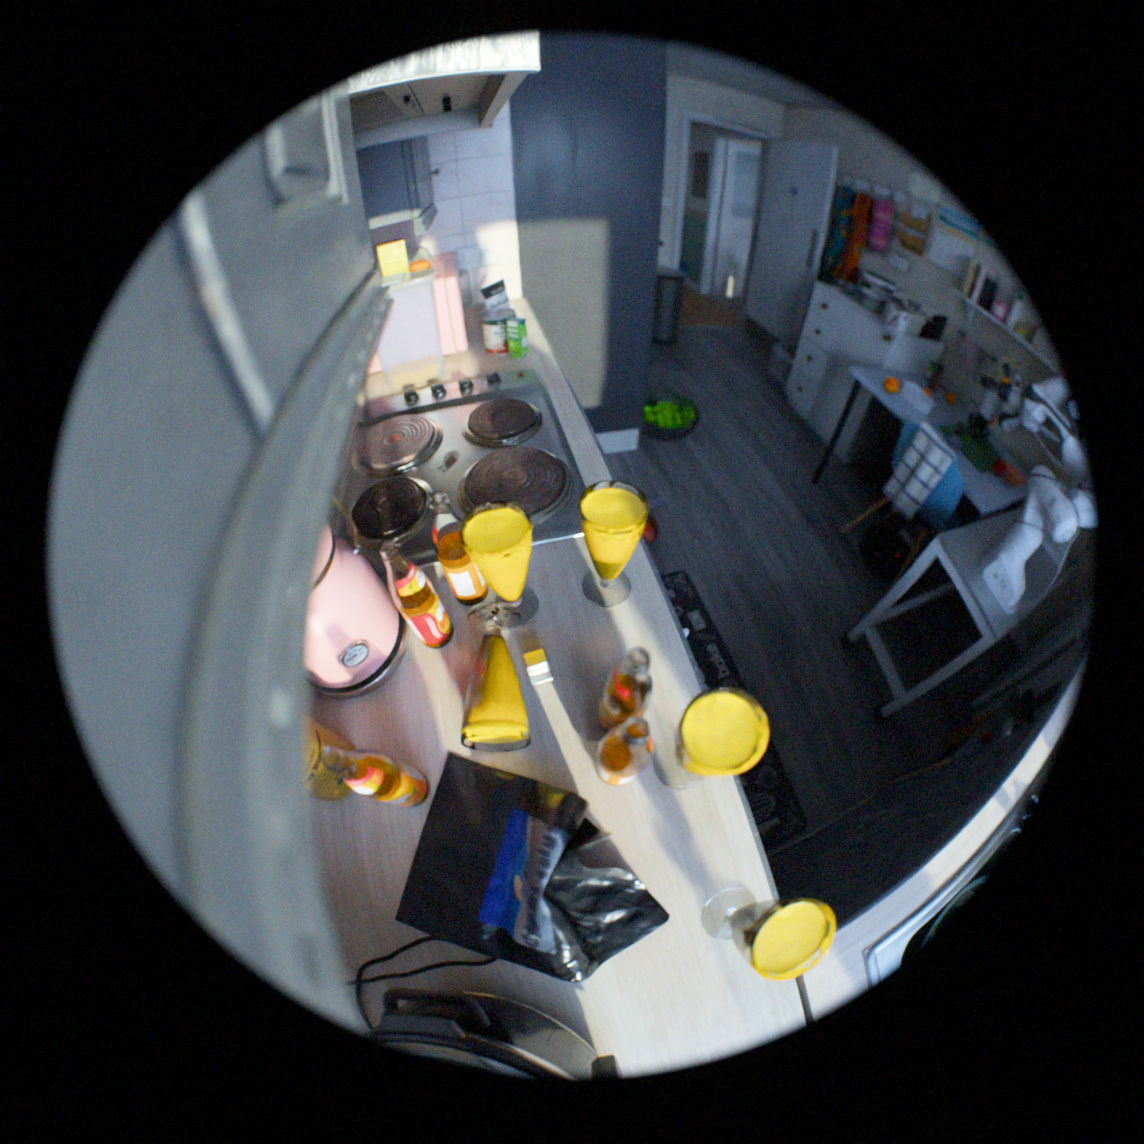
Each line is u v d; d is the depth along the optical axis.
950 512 1.147
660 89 0.779
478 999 0.248
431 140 0.840
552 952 0.290
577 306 1.530
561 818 0.376
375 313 0.271
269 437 0.134
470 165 0.960
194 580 0.077
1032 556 0.872
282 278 0.127
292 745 0.098
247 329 0.105
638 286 1.500
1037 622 1.213
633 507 0.504
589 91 0.779
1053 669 0.735
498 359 1.094
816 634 1.543
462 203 1.076
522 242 1.259
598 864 0.398
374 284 0.291
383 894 0.358
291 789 0.089
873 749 1.216
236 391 0.108
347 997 0.053
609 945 0.328
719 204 3.173
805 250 2.198
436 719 0.510
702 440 2.301
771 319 2.931
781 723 1.331
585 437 0.857
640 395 1.966
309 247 0.150
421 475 0.793
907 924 0.264
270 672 0.098
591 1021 0.258
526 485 0.736
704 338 3.226
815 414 2.302
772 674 1.452
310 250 0.152
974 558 0.877
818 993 0.236
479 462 0.778
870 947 0.262
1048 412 0.636
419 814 0.431
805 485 2.085
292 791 0.089
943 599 1.599
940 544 0.932
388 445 0.827
